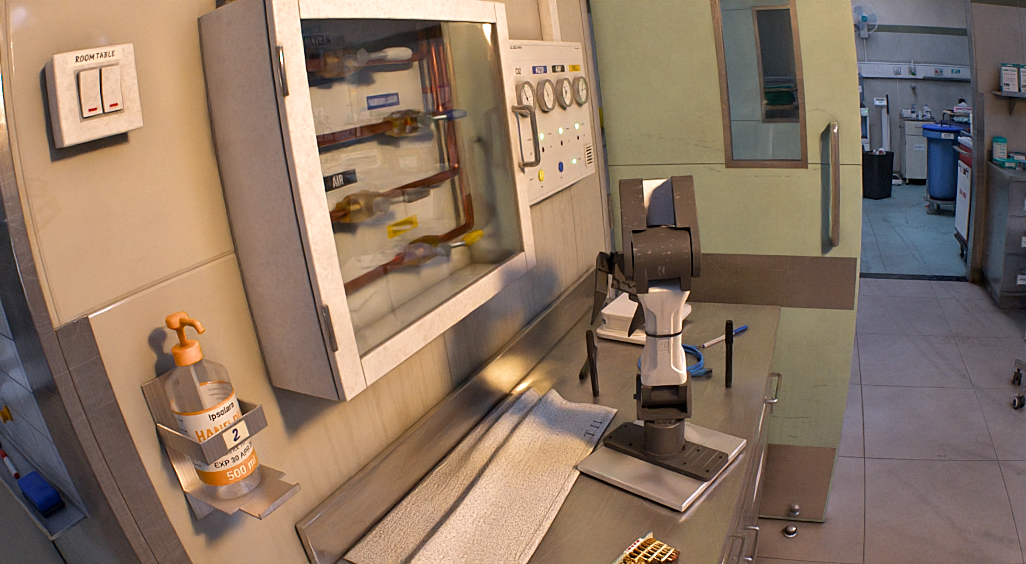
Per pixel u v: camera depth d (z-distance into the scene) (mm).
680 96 1543
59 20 416
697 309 1489
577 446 988
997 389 2169
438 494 899
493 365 1147
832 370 1582
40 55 405
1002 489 1584
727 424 988
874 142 6770
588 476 912
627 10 1524
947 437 1973
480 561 746
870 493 1812
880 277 3711
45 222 433
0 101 373
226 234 632
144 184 532
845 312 1517
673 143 1595
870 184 5803
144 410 535
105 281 496
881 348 2793
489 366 1134
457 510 812
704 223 1629
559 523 813
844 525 1700
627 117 1629
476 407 1096
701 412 1039
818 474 1693
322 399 776
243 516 647
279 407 708
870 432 2152
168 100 547
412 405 955
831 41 1312
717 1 1416
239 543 637
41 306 429
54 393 452
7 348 607
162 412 552
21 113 397
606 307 1405
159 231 552
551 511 836
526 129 1139
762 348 1235
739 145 2779
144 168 530
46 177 430
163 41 530
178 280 576
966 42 5716
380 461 858
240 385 654
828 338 1561
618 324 1368
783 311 1601
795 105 2768
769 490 1789
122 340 514
